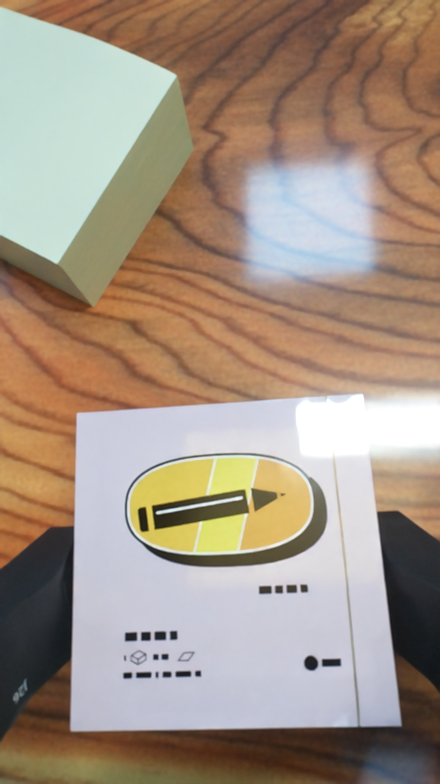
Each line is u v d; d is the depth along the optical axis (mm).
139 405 175
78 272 165
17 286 190
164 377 177
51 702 156
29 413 178
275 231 186
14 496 172
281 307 179
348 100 196
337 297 178
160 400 175
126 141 158
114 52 165
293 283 180
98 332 183
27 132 162
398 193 185
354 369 171
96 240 165
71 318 185
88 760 151
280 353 175
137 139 159
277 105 198
